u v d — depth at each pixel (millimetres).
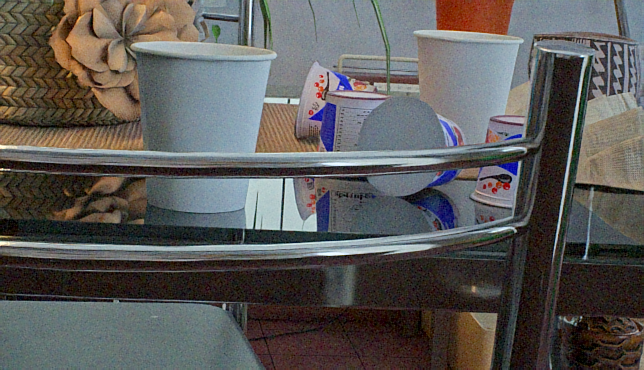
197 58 817
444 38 1102
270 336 3246
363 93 1047
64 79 1120
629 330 1367
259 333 3274
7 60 1107
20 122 1136
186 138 835
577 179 1051
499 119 954
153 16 1114
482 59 1104
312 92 1143
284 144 1139
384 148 953
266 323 3362
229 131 839
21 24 1099
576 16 3382
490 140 943
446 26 1479
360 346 3223
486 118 1122
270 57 845
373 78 3032
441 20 1484
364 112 1008
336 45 3313
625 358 1360
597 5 3385
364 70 3334
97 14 1083
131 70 1106
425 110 939
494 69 1111
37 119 1135
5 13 1096
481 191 948
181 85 826
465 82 1109
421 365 3109
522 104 1408
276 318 3402
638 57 1496
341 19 3304
